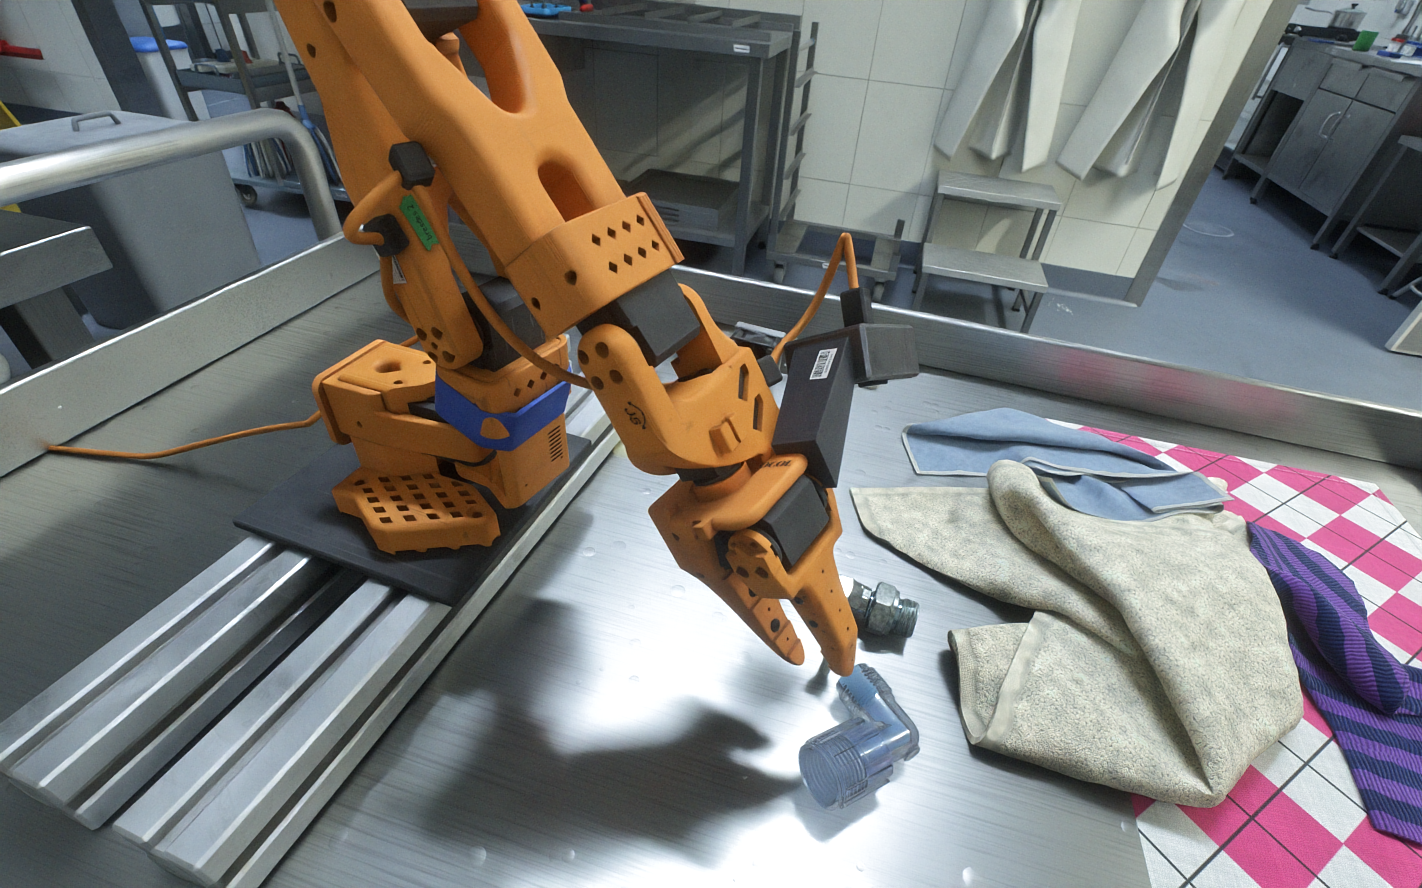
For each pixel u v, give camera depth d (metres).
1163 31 2.053
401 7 0.186
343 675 0.272
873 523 0.425
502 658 0.332
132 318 1.983
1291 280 3.089
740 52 2.031
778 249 2.537
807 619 0.257
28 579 0.344
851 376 0.256
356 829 0.265
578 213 0.230
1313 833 0.295
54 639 0.319
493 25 0.217
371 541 0.324
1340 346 2.537
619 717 0.312
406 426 0.312
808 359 0.267
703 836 0.274
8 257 0.516
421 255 0.230
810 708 0.324
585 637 0.346
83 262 0.566
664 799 0.284
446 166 0.203
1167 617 0.325
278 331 0.559
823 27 2.417
